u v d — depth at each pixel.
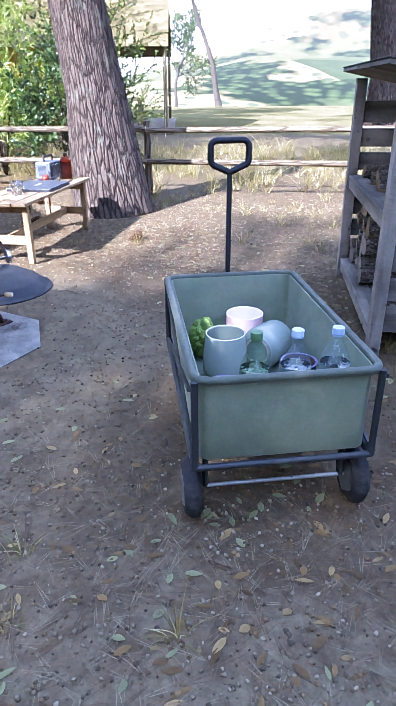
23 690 1.174
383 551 1.515
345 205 3.504
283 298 2.199
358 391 1.462
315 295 1.904
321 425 1.495
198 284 2.133
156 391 2.320
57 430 2.063
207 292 2.151
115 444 1.980
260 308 2.208
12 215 5.547
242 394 1.421
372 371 1.413
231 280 2.142
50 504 1.697
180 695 1.160
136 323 2.990
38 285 3.454
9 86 7.545
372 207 2.666
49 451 1.936
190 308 2.171
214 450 1.487
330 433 1.510
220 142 1.974
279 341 1.891
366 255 3.209
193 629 1.299
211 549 1.526
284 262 3.991
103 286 3.551
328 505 1.679
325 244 4.258
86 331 2.888
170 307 2.006
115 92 5.211
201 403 1.428
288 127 5.958
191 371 1.404
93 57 5.000
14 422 2.115
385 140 3.333
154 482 1.785
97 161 5.230
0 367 2.527
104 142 5.209
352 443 1.534
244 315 2.180
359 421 1.505
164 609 1.350
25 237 3.917
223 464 1.490
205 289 2.145
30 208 3.858
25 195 4.043
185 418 1.606
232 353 1.802
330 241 4.520
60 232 4.868
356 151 3.360
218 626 1.305
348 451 1.646
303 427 1.490
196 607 1.354
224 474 1.818
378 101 3.248
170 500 1.709
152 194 6.521
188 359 1.465
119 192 5.333
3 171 8.484
